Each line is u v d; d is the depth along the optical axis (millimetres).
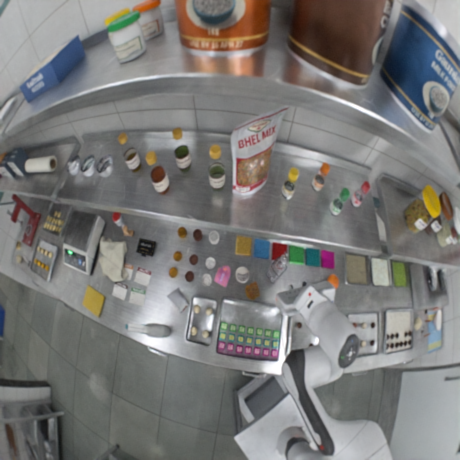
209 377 1497
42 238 1032
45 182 608
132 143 635
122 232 1064
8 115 316
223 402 1409
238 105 504
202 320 883
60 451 948
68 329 1600
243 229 503
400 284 867
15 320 1537
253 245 1017
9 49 209
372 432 194
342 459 196
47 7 186
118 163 603
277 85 195
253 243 1021
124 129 626
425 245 455
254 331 858
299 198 530
